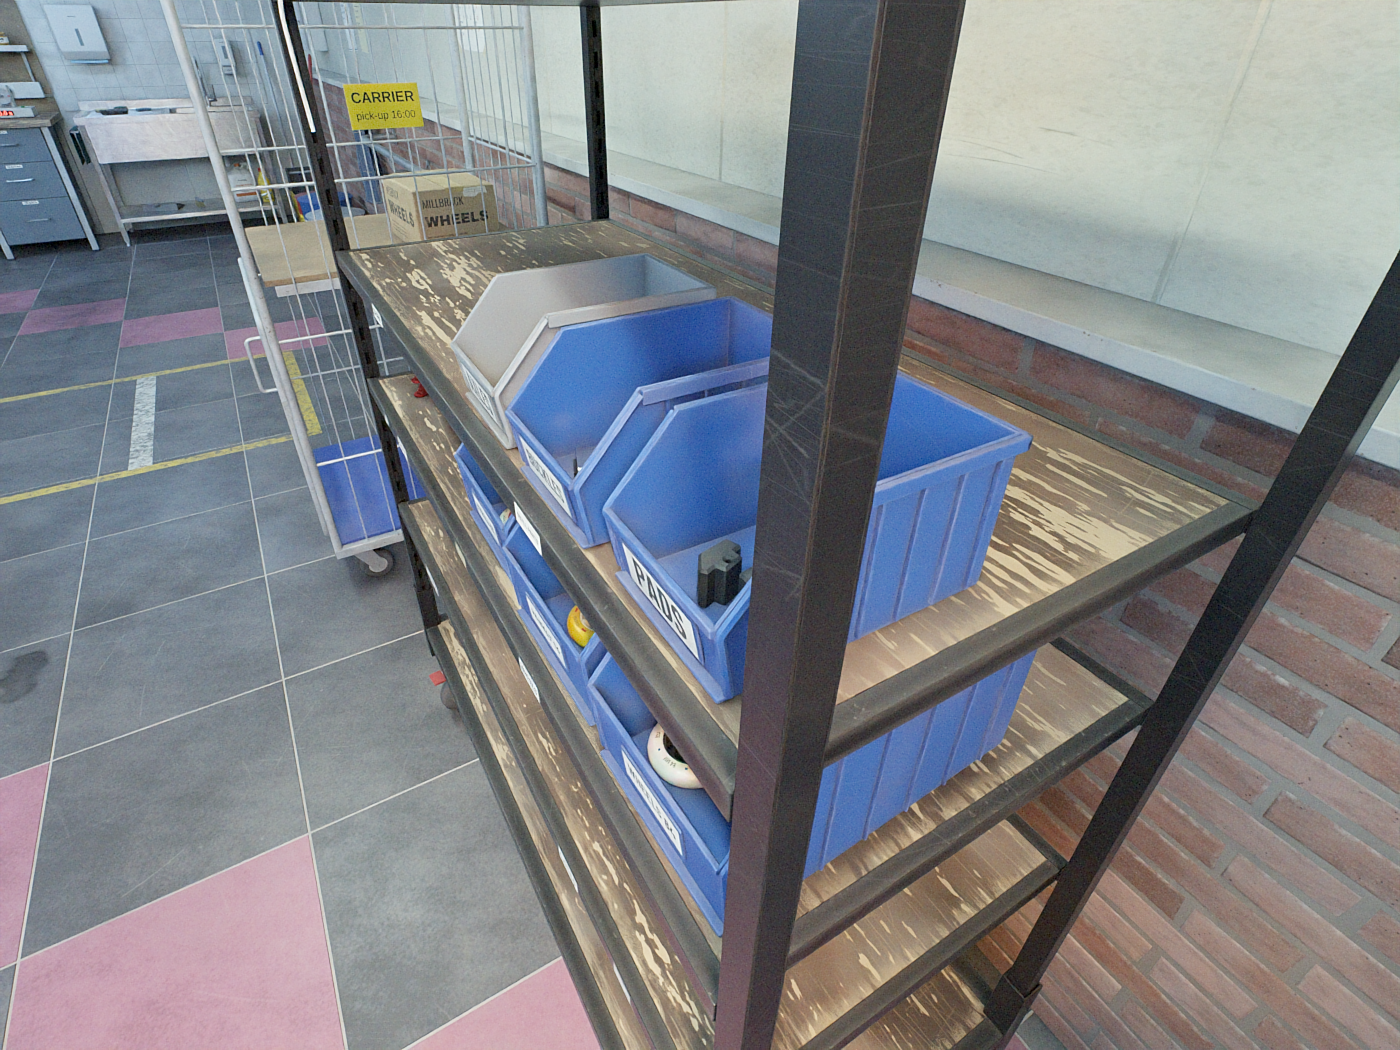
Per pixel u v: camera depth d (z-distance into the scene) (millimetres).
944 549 470
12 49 5107
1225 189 816
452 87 3124
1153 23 832
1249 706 807
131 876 1462
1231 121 794
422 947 1351
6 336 3998
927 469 418
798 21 188
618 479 540
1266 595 625
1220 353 768
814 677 297
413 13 3321
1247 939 884
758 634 300
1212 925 918
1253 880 855
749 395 509
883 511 413
